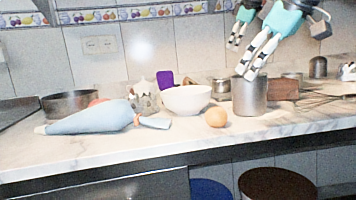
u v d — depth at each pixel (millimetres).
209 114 611
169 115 784
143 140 590
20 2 1078
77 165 535
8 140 711
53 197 564
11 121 936
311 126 599
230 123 646
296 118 634
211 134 582
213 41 1233
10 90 1147
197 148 569
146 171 575
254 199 919
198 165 1372
